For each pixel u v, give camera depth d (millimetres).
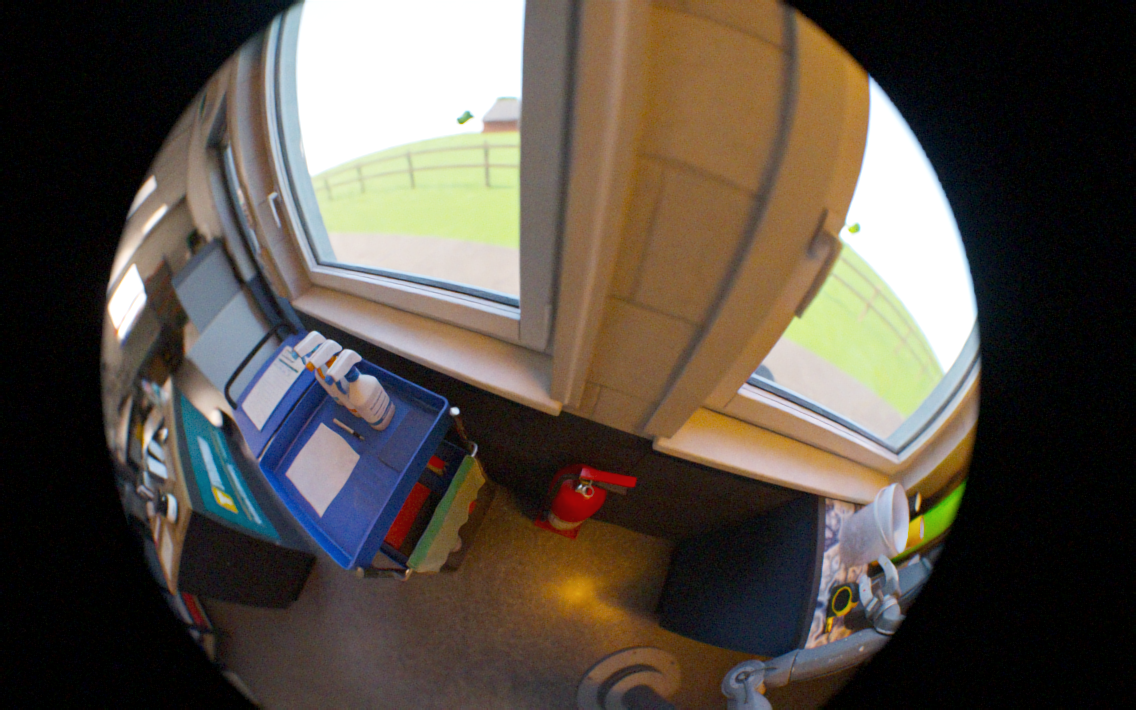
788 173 127
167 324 942
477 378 565
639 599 968
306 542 972
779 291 213
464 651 772
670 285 288
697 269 258
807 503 433
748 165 152
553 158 285
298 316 917
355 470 530
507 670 720
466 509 685
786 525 478
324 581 855
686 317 308
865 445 329
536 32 143
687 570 885
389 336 639
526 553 1140
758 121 113
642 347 373
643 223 248
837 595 180
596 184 227
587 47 116
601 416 538
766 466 434
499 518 1251
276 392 584
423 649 742
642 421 498
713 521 777
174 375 1487
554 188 318
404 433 598
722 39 60
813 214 137
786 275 197
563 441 686
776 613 306
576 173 225
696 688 524
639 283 304
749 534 631
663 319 325
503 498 1321
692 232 231
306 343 480
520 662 756
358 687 446
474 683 647
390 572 442
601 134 185
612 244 270
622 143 185
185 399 633
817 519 363
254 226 490
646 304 320
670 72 117
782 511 525
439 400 613
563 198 344
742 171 160
